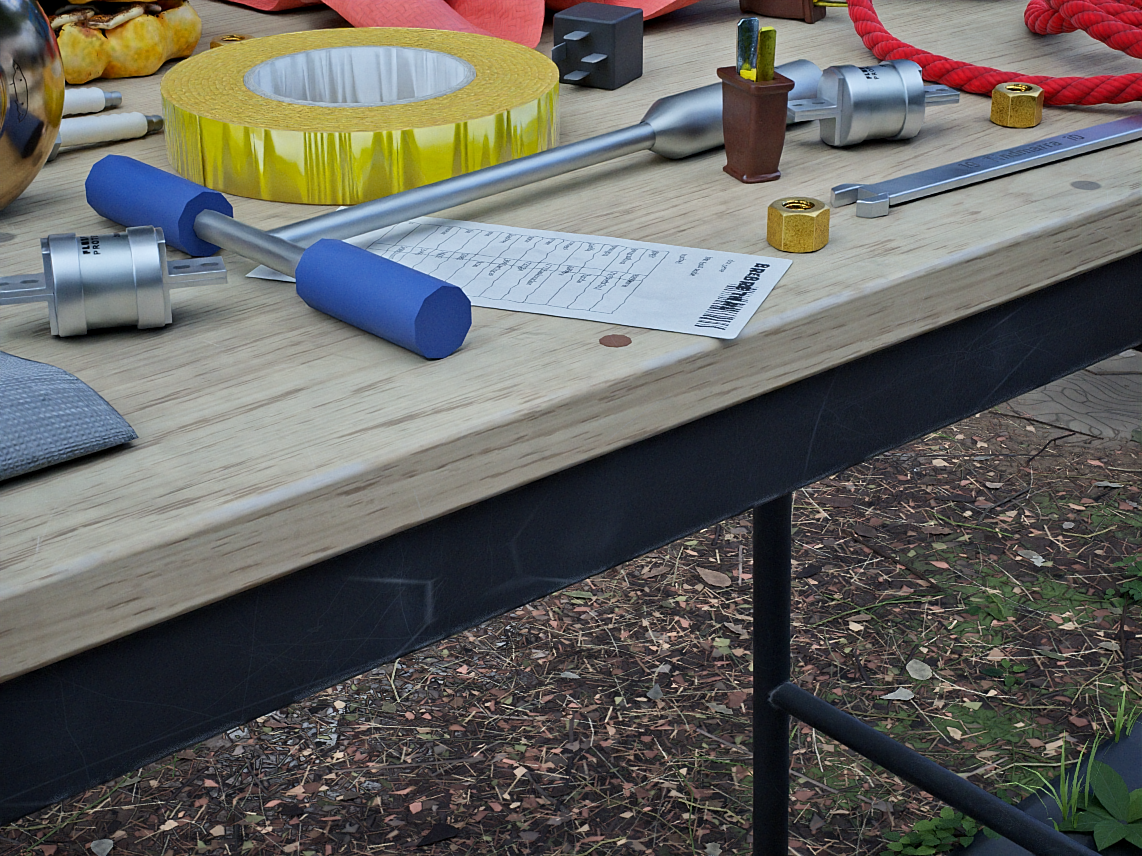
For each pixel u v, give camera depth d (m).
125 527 0.475
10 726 0.468
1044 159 0.718
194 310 0.599
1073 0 0.825
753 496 0.618
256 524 0.490
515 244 0.648
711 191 0.697
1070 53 0.862
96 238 0.574
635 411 0.564
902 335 0.633
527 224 0.667
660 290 0.611
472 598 0.553
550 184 0.705
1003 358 0.682
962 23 0.910
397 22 0.824
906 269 0.628
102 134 0.742
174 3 0.850
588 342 0.576
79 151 0.742
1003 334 0.677
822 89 0.740
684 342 0.575
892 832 1.708
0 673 0.455
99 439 0.506
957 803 1.391
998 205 0.682
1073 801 1.738
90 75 0.821
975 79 0.799
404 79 0.776
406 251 0.642
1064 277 0.682
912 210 0.678
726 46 0.875
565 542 0.570
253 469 0.503
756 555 1.467
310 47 0.776
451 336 0.565
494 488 0.538
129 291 0.570
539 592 0.570
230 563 0.488
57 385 0.515
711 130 0.725
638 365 0.562
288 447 0.514
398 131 0.676
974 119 0.774
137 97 0.807
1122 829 1.702
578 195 0.694
